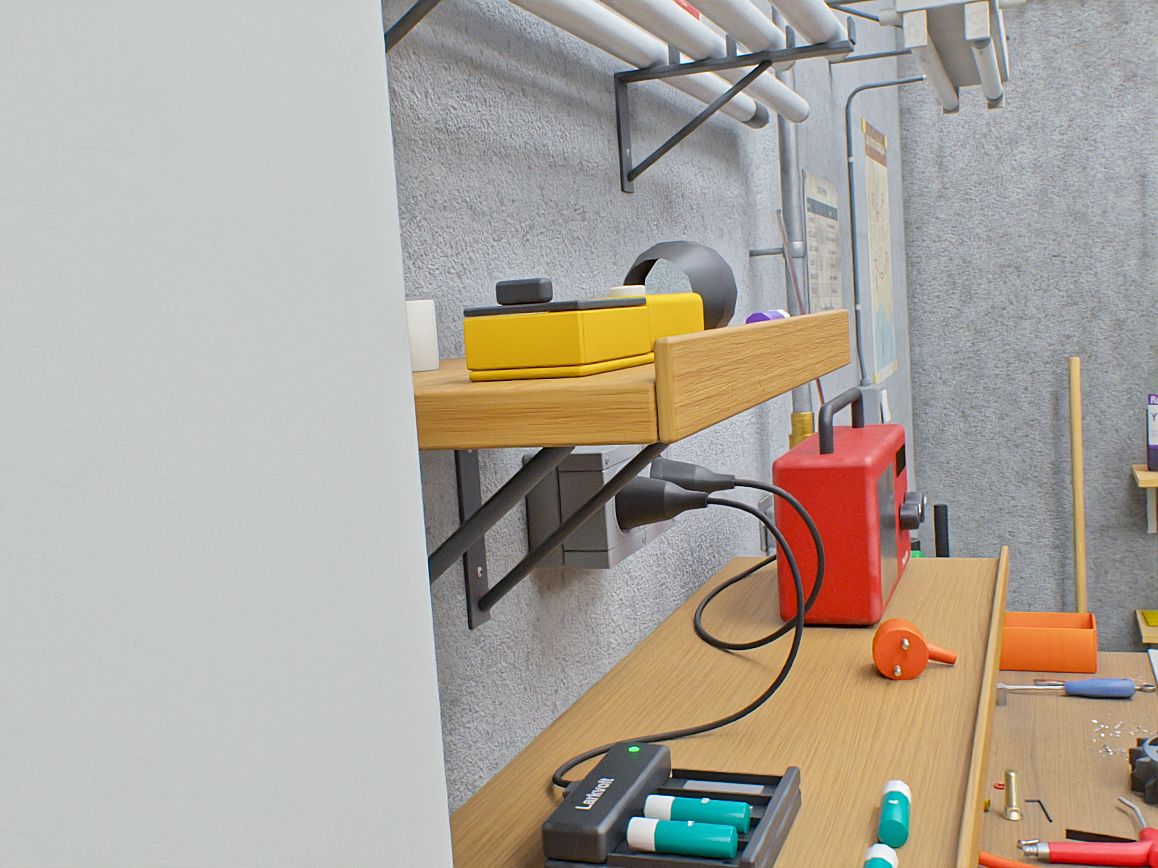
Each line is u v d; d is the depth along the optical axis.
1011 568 2.946
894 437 1.075
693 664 0.893
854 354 2.100
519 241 0.762
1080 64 2.766
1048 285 2.844
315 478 0.234
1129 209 2.767
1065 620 2.117
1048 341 2.858
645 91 1.018
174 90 0.199
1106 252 2.793
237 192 0.214
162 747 0.192
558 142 0.829
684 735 0.742
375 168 0.259
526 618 0.754
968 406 2.937
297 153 0.232
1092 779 1.595
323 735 0.234
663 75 0.942
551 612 0.792
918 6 1.405
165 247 0.196
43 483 0.171
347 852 0.241
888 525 1.002
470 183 0.699
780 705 0.790
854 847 0.581
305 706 0.229
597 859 0.553
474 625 0.679
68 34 0.178
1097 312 2.815
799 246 1.338
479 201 0.709
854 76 2.207
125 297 0.187
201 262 0.205
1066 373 2.853
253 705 0.214
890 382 2.581
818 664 0.872
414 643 0.269
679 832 0.550
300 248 0.232
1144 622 2.747
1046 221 2.829
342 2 0.249
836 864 0.565
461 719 0.668
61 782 0.172
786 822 0.593
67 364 0.176
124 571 0.185
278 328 0.225
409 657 0.267
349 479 0.246
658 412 0.346
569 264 0.842
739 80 1.021
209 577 0.204
